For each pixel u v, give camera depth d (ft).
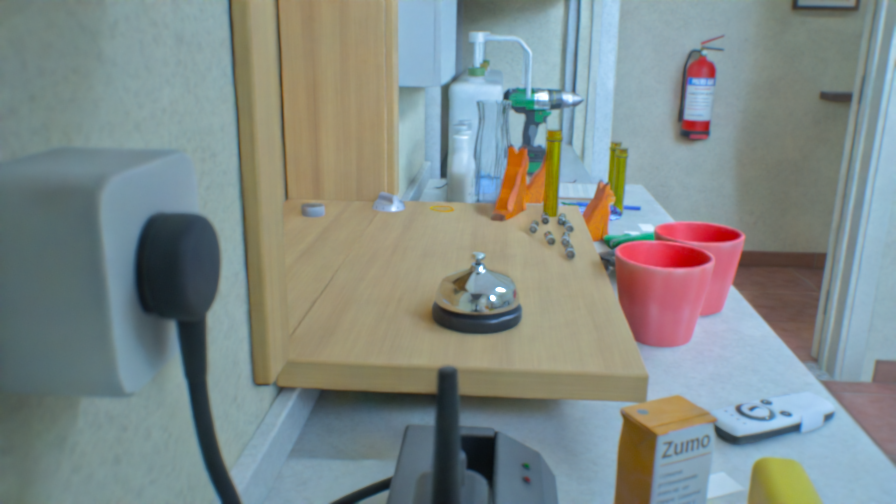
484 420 2.161
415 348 2.062
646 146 13.245
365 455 1.973
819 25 12.498
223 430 1.633
